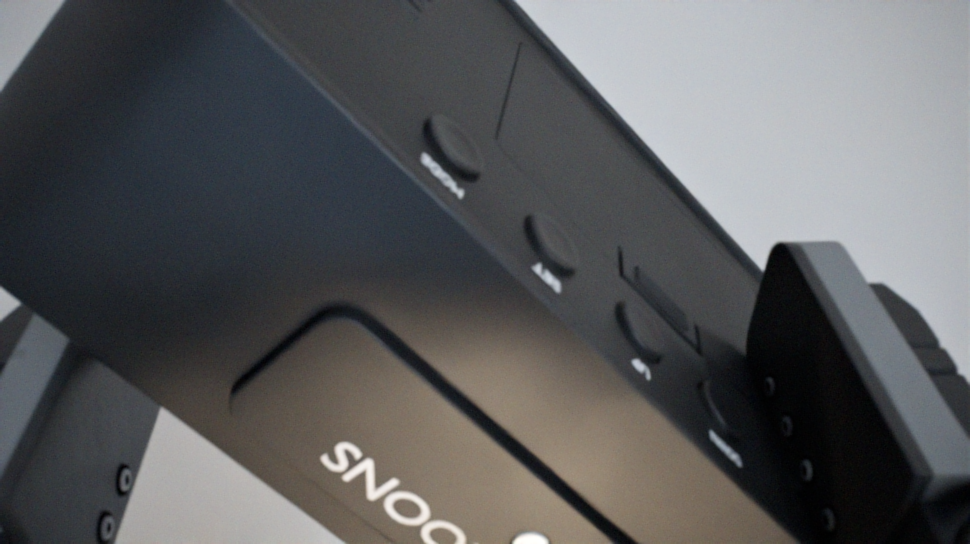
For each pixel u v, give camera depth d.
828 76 0.437
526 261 0.078
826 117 0.437
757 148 0.429
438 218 0.070
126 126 0.069
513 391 0.079
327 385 0.080
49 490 0.077
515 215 0.083
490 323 0.075
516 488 0.084
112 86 0.068
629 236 0.106
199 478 0.375
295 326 0.078
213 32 0.064
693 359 0.097
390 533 0.089
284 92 0.066
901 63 0.446
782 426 0.100
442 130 0.079
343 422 0.082
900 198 0.445
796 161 0.433
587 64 0.412
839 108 0.438
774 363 0.104
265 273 0.075
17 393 0.079
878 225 0.442
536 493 0.084
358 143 0.068
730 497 0.083
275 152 0.069
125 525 0.369
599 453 0.082
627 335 0.086
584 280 0.086
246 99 0.067
